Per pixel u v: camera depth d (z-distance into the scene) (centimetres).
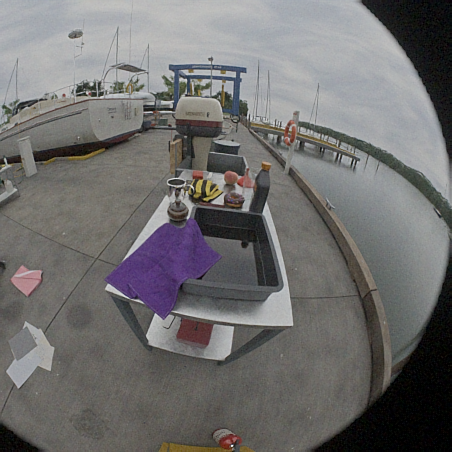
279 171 369.9
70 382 54.0
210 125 143.0
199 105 135.3
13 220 193.4
